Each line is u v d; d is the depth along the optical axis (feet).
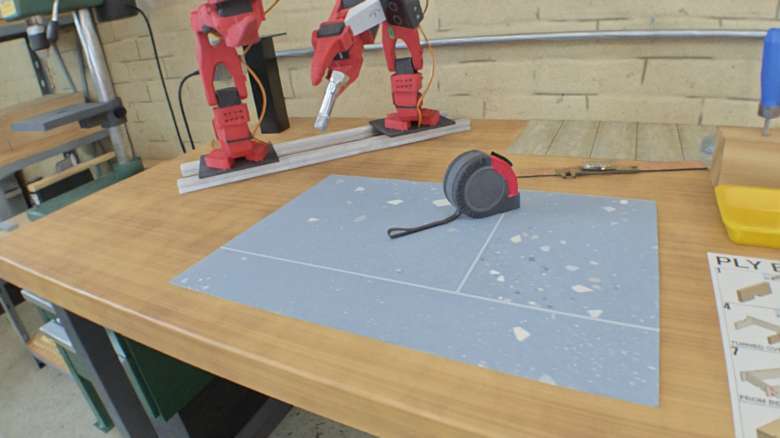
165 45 4.353
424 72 3.282
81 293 1.655
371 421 1.116
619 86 2.743
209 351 1.347
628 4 2.533
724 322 1.134
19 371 5.709
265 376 1.256
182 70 4.386
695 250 1.454
